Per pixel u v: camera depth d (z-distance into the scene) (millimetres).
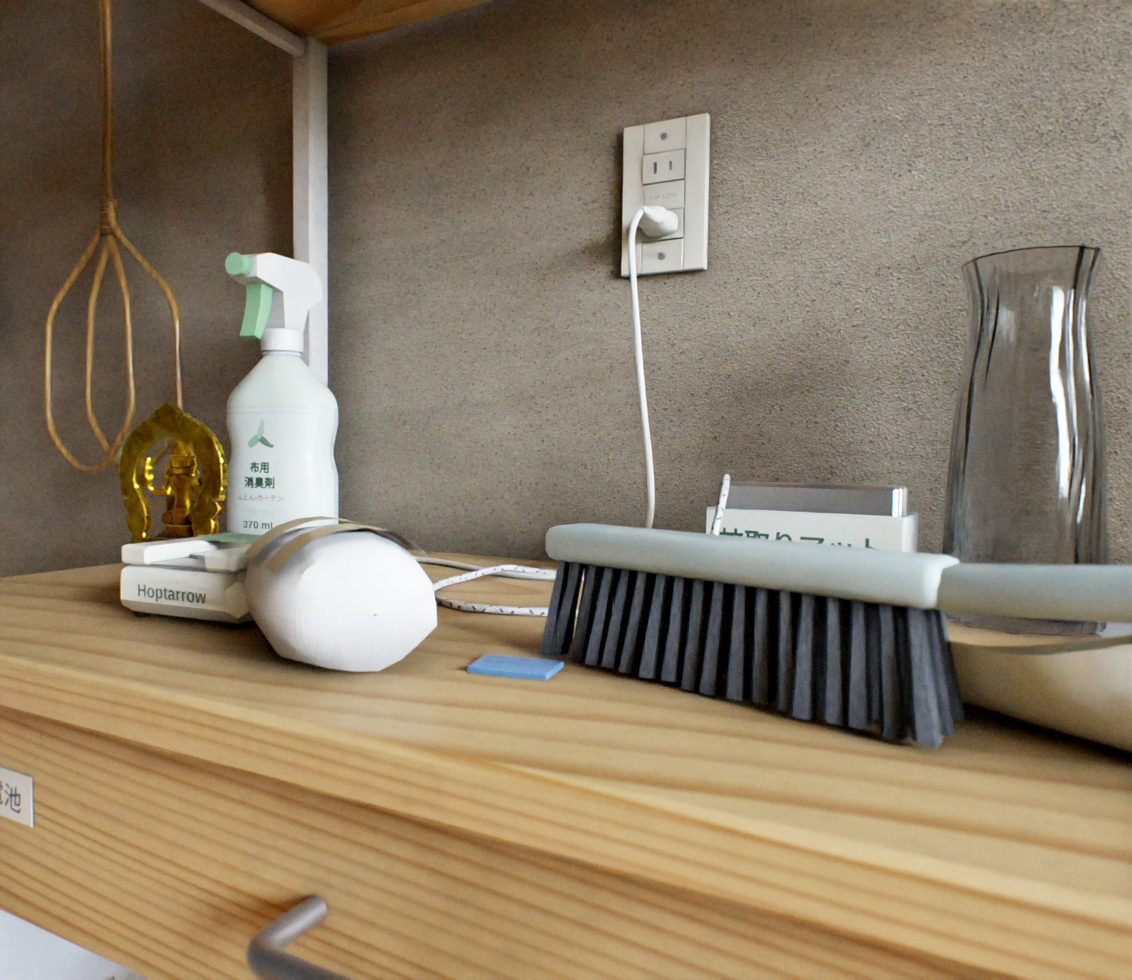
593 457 693
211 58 884
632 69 664
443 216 754
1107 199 521
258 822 314
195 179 902
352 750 264
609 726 276
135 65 940
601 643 345
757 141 620
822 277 602
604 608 346
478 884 268
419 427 776
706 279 642
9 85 1053
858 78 586
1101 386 526
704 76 637
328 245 818
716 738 266
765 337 623
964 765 245
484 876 266
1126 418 521
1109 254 522
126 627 417
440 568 640
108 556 998
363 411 806
